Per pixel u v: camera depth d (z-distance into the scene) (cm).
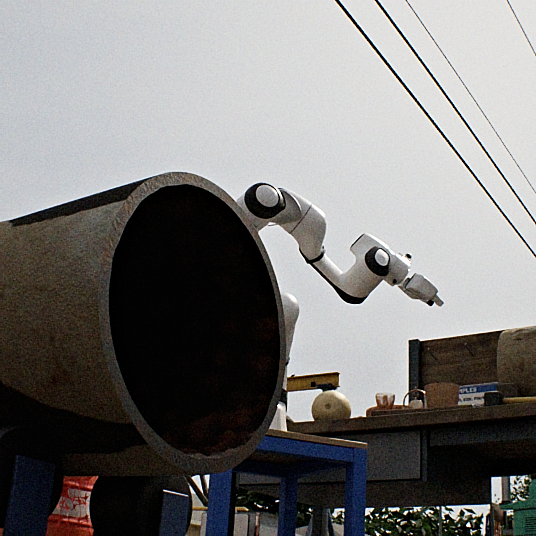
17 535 61.2
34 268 66.8
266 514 501.7
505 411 192.9
